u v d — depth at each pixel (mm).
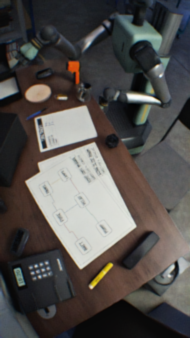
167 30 804
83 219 716
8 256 585
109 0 3163
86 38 896
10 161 635
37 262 576
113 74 2100
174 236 791
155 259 735
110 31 911
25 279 529
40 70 940
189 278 1463
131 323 883
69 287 587
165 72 2372
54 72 958
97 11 2781
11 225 629
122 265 695
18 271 527
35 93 857
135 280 686
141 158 1202
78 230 696
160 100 1096
